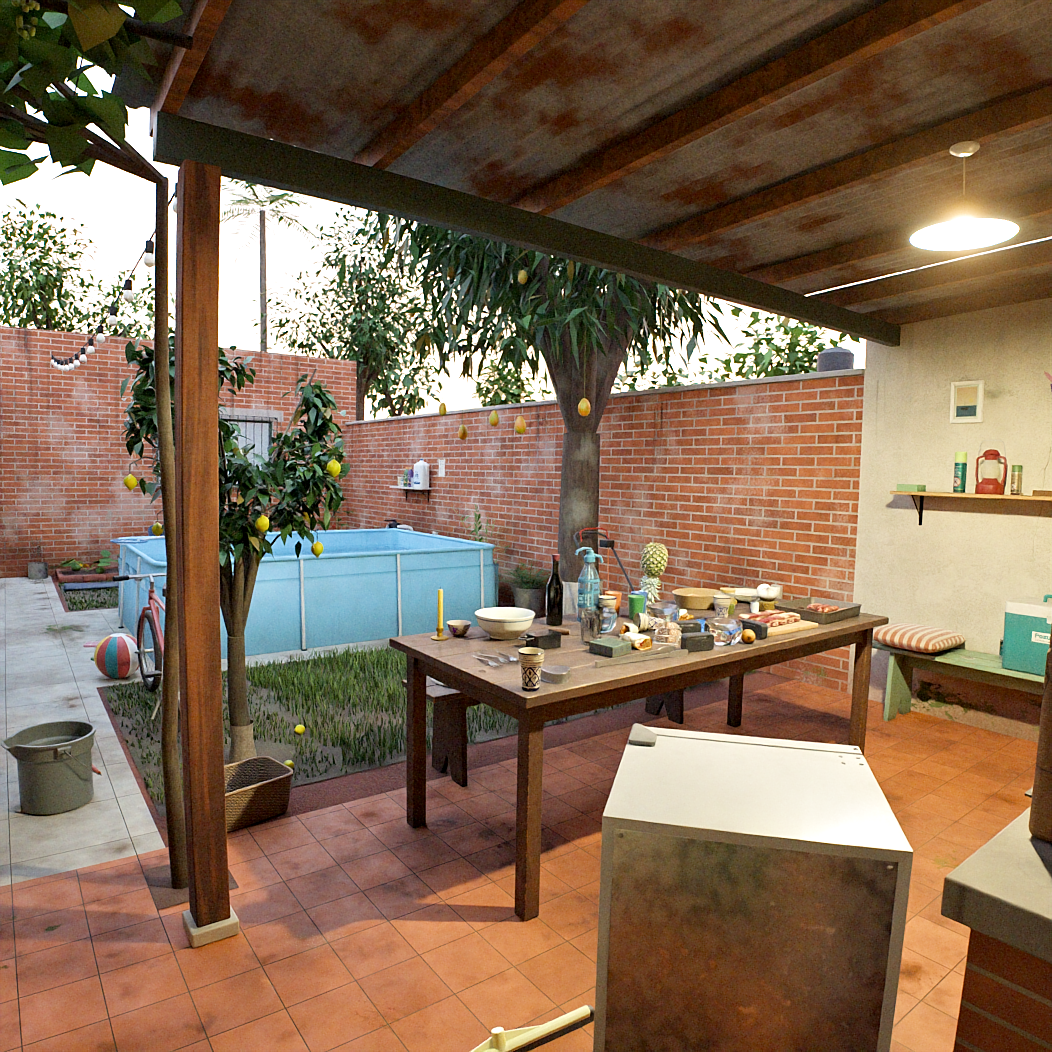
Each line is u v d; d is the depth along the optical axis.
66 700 4.176
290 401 10.591
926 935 2.148
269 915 2.213
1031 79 1.863
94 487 9.109
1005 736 3.896
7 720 3.795
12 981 1.829
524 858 2.215
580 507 5.884
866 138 2.249
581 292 5.243
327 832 2.761
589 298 5.112
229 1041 1.686
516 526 7.639
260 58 1.809
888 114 2.104
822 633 3.058
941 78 1.902
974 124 2.033
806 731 3.988
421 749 2.811
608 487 6.497
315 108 2.051
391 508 9.983
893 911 1.066
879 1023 1.080
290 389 10.577
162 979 1.890
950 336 4.114
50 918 2.120
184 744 2.048
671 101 2.041
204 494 1.990
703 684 4.883
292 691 4.368
